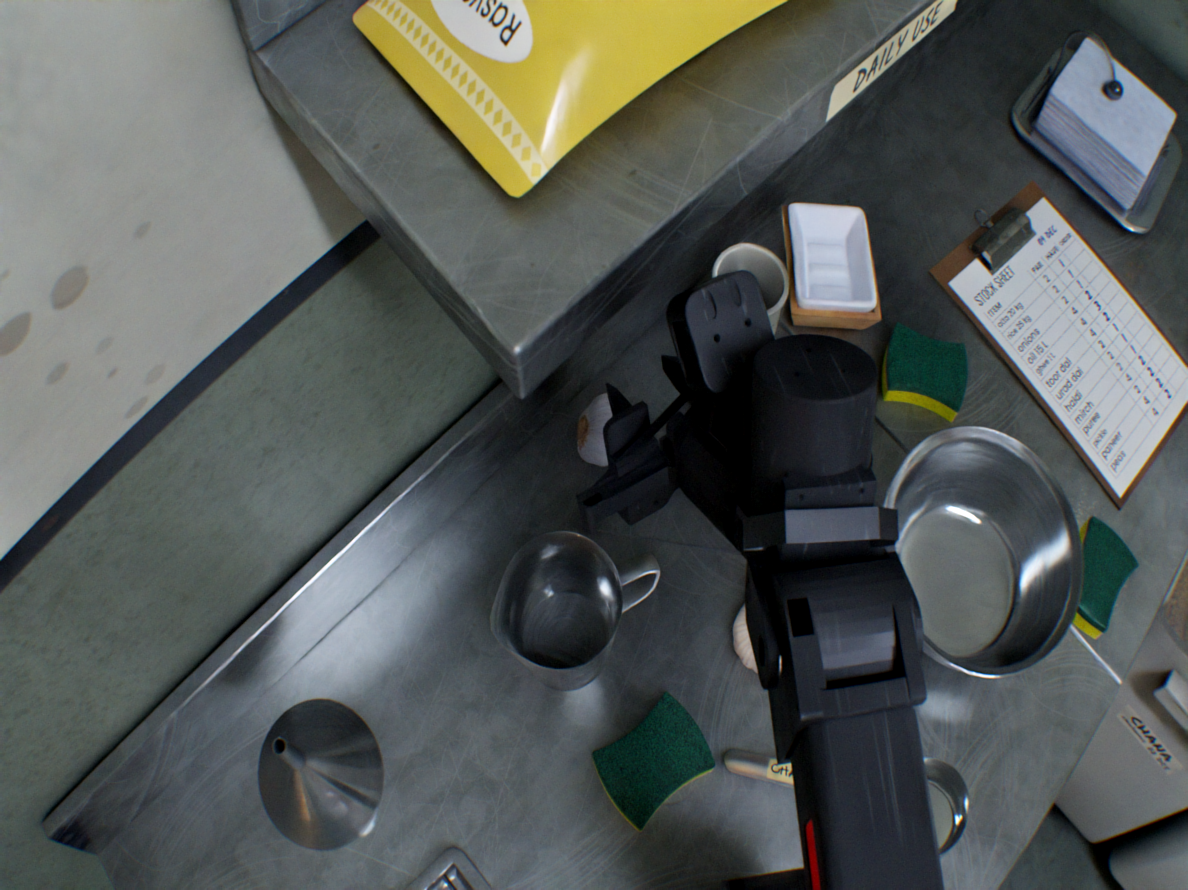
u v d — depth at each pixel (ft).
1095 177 3.335
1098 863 4.656
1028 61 3.665
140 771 2.177
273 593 2.352
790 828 2.315
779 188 3.146
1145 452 2.772
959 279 3.091
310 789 2.212
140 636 1.981
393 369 2.193
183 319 1.566
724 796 2.362
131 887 2.204
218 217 1.496
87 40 1.085
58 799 2.045
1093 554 2.538
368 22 1.264
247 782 2.370
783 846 2.294
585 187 1.144
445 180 1.155
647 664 2.533
